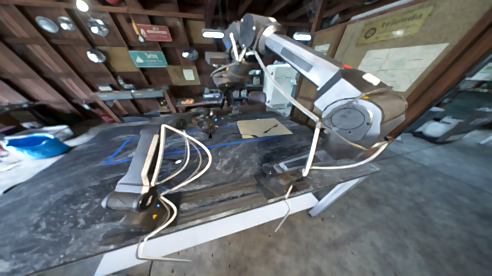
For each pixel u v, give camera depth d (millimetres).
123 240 312
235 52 280
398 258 851
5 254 314
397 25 1195
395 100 144
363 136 141
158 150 337
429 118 2200
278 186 406
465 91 2512
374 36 1362
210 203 428
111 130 959
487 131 2495
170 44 2781
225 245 924
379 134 132
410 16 1113
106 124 3031
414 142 2159
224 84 372
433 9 1003
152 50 2799
